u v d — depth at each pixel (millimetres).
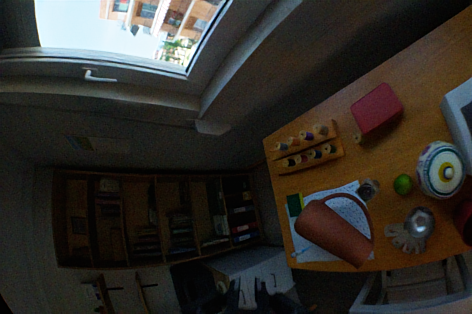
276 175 650
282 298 131
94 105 475
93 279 731
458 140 146
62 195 791
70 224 795
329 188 464
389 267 260
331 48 470
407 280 502
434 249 171
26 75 218
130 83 546
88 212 825
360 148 394
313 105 841
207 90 673
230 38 485
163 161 1237
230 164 1678
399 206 284
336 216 377
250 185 1810
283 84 641
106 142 746
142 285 991
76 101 412
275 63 524
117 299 773
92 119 542
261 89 652
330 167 468
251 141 1182
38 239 505
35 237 486
